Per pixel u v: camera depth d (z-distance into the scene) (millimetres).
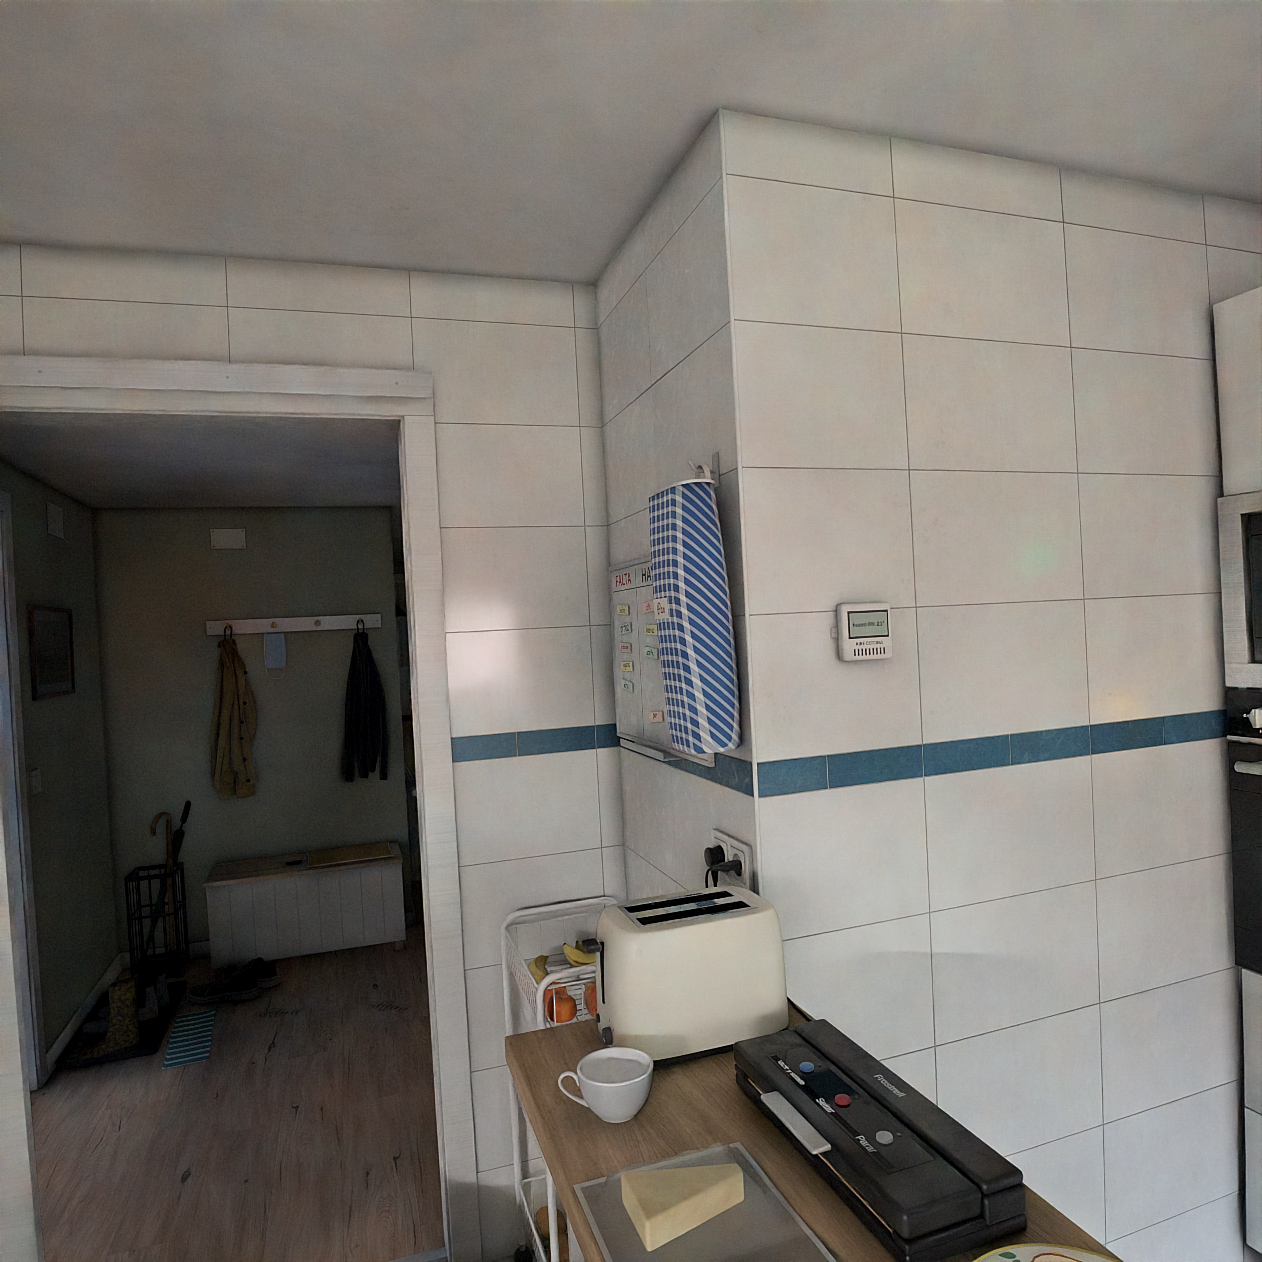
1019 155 1637
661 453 1792
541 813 2119
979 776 1607
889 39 1286
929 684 1572
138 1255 2125
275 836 4363
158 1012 3546
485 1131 2066
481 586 2076
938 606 1582
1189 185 1779
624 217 1821
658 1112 1067
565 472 2146
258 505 4310
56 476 3341
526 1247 2053
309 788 4419
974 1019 1600
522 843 2103
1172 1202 1764
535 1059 1217
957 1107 1586
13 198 1590
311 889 4086
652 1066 1063
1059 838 1668
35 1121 2770
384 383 1942
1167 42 1311
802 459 1491
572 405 2153
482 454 2079
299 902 4068
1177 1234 1769
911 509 1563
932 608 1575
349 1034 3329
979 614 1610
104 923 3920
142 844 4166
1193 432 1796
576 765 2149
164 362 1797
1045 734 1659
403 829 4569
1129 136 1581
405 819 4573
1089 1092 1691
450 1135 2029
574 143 1530
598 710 2168
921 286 1575
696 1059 1185
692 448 1636
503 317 2098
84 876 3675
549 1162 1012
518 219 1805
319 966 4054
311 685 4427
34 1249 1710
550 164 1596
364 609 4515
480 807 2070
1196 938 1788
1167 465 1771
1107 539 1715
